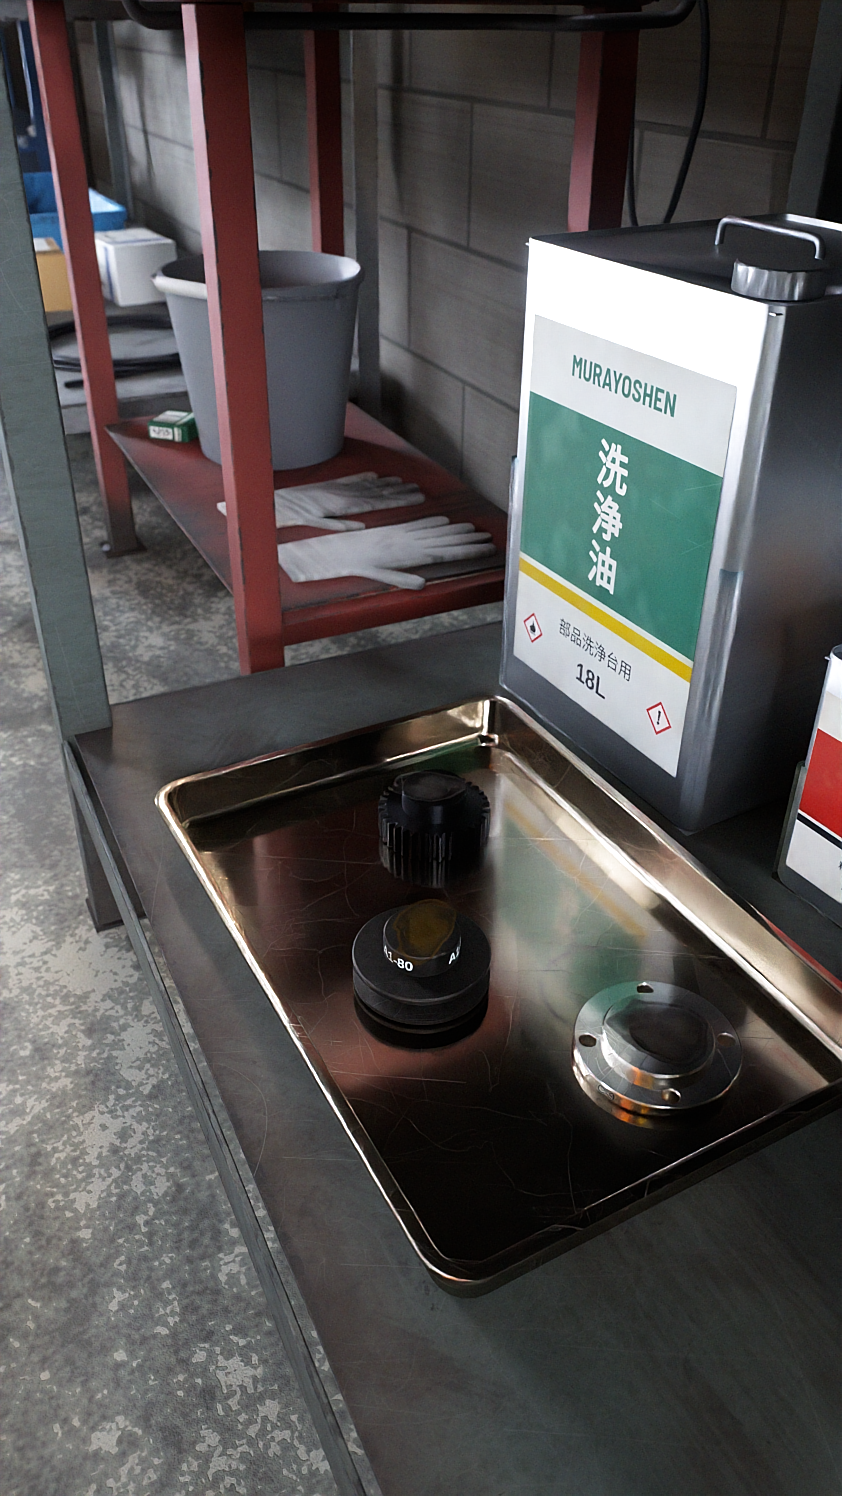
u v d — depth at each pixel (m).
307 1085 0.623
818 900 0.740
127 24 3.106
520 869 0.775
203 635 1.504
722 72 1.160
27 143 3.224
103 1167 0.818
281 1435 0.666
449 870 0.773
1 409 0.771
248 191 0.899
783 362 0.636
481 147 1.609
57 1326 0.720
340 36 1.936
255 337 0.959
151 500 1.907
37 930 1.025
